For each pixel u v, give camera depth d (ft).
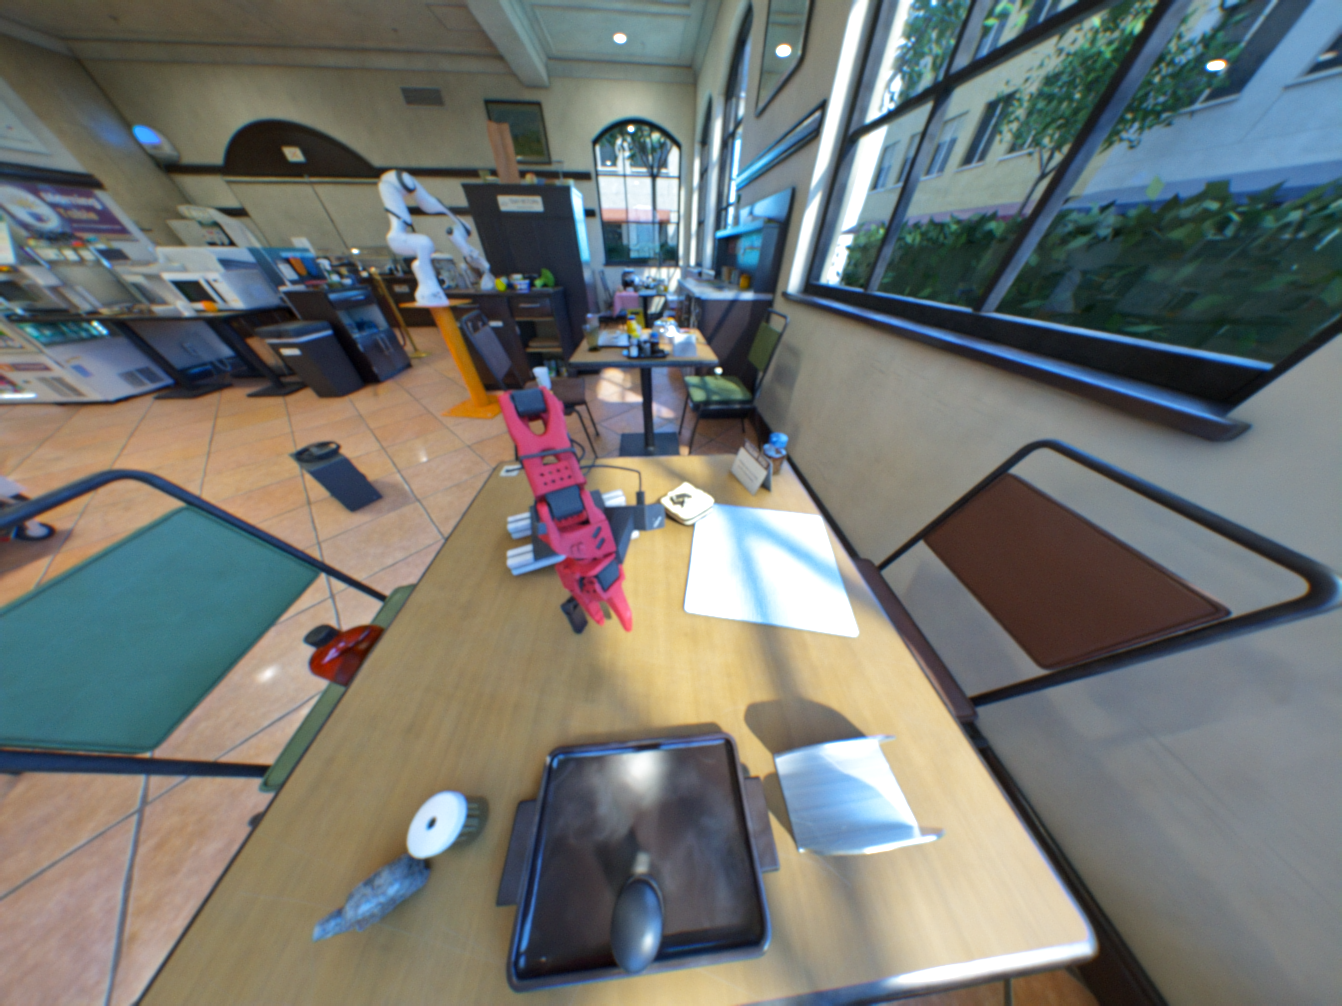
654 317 19.970
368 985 0.646
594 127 14.109
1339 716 1.141
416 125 13.595
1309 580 0.981
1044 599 1.583
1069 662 1.469
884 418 3.458
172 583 1.384
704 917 0.717
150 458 6.409
